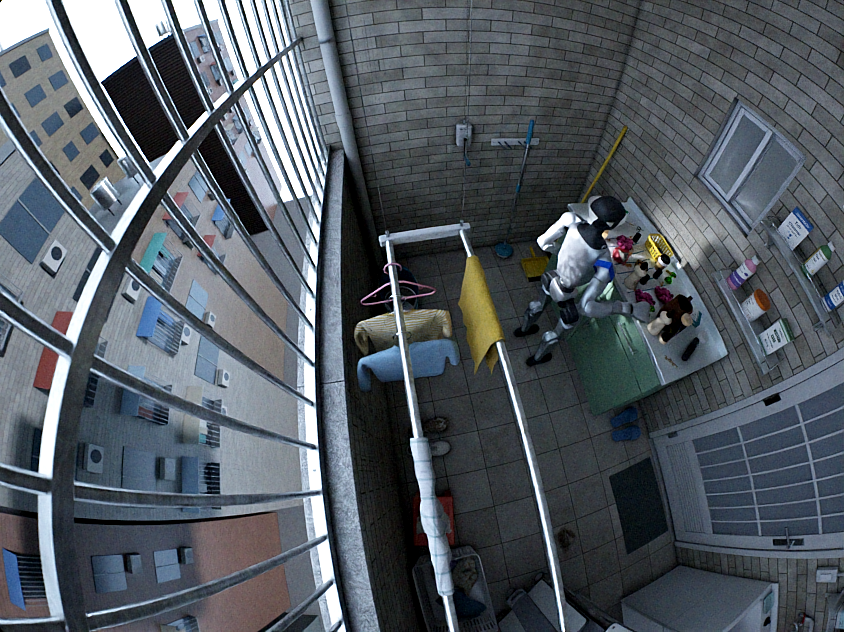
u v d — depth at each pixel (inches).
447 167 70.43
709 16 18.24
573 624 24.58
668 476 55.50
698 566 36.49
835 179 11.12
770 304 28.27
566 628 14.93
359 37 39.46
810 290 17.74
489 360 38.12
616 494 57.92
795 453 20.88
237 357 18.25
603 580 46.74
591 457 63.98
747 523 27.47
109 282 7.73
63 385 5.01
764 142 22.50
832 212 13.25
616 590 44.42
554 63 46.78
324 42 36.69
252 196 23.30
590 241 41.17
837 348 14.86
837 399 14.19
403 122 57.78
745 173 28.86
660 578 42.13
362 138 59.54
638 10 31.72
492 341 30.03
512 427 69.99
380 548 33.06
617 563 48.45
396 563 39.36
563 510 58.12
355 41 40.03
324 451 29.64
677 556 44.92
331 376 34.08
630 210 60.88
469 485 63.53
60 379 5.11
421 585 48.15
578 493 59.79
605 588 45.41
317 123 51.52
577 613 26.20
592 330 63.19
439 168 70.39
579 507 57.93
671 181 46.35
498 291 90.47
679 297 40.66
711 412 42.99
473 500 61.61
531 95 54.13
